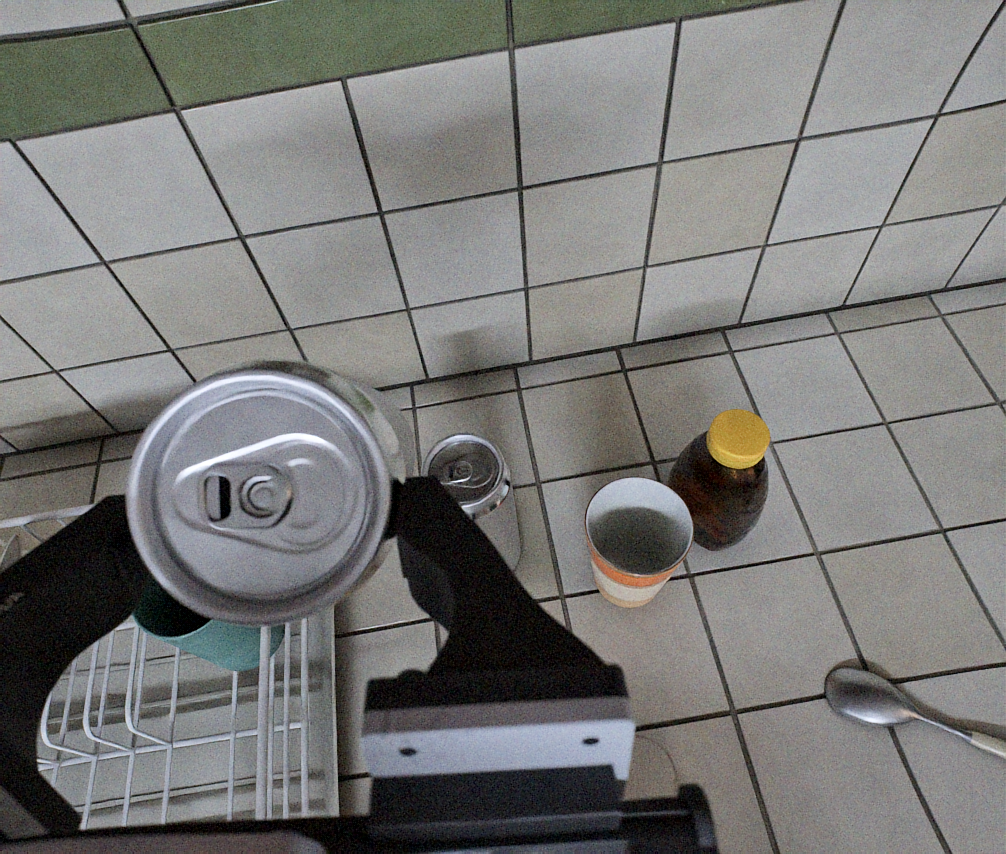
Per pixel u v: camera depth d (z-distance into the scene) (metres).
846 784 0.492
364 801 0.517
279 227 0.530
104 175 0.472
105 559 0.158
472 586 0.141
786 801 0.490
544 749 0.110
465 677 0.113
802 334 0.703
